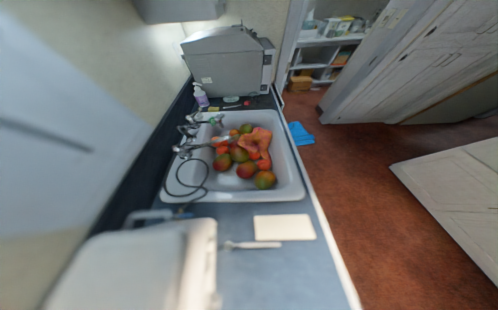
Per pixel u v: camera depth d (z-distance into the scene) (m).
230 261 0.339
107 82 0.339
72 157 0.193
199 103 0.827
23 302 0.198
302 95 2.378
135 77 0.429
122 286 0.160
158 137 0.498
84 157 0.207
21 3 0.212
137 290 0.155
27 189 0.152
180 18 0.479
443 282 0.795
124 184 0.352
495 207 0.721
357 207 1.096
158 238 0.191
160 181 0.495
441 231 0.959
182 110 0.704
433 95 1.301
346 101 1.410
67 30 0.267
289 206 0.420
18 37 0.152
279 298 0.293
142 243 0.190
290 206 0.420
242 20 0.776
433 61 1.003
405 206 1.082
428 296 0.762
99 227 0.287
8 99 0.143
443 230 0.963
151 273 0.164
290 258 0.337
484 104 1.369
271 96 0.897
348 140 1.597
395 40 0.903
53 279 0.228
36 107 0.162
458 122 1.700
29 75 0.158
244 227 0.388
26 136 0.153
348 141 1.586
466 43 0.899
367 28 1.867
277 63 1.022
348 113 1.579
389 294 0.775
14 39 0.149
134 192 0.380
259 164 0.656
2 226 0.135
